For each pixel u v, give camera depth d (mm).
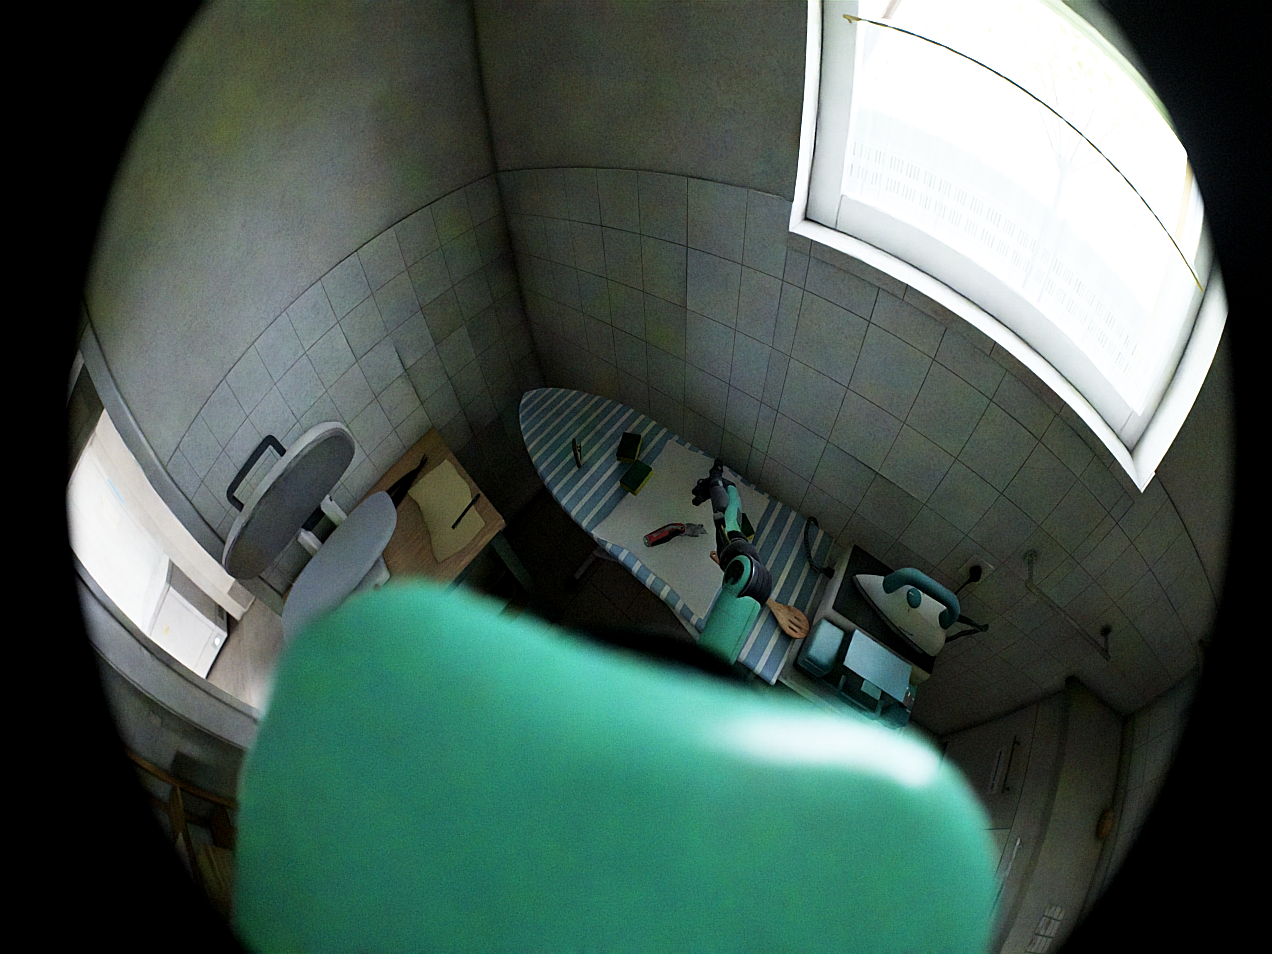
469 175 965
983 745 676
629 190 765
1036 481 403
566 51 592
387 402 1055
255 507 478
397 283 922
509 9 554
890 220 505
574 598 1654
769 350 776
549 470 1000
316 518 785
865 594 626
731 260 709
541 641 59
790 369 764
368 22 357
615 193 796
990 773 544
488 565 1522
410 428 1183
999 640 605
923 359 520
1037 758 356
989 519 532
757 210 601
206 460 418
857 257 515
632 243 863
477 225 1087
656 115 602
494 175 1040
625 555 837
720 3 365
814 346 688
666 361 1042
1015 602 528
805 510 976
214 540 460
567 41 570
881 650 552
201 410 376
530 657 54
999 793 437
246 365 513
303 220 541
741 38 397
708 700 52
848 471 792
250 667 1065
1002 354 381
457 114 801
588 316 1175
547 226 1039
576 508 921
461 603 62
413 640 51
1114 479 220
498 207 1122
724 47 426
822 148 515
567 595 1663
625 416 1114
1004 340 385
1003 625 580
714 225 684
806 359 719
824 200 580
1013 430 418
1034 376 340
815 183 570
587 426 1096
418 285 995
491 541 1029
